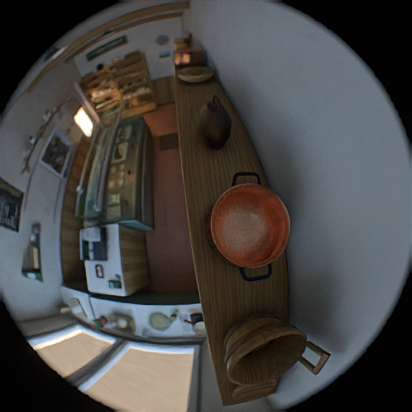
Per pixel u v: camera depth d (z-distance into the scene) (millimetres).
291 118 226
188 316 1291
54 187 1627
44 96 705
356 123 76
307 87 137
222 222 369
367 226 92
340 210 153
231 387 181
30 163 934
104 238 1478
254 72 274
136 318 1262
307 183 236
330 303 144
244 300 313
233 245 355
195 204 394
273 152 347
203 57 647
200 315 1254
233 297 317
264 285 322
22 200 811
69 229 1970
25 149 693
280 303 301
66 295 1224
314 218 226
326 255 186
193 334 1209
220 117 328
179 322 1265
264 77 246
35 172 1091
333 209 170
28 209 949
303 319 216
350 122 87
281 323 196
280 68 172
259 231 359
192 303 1433
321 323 146
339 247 153
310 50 65
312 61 82
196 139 463
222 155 440
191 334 1209
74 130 2041
